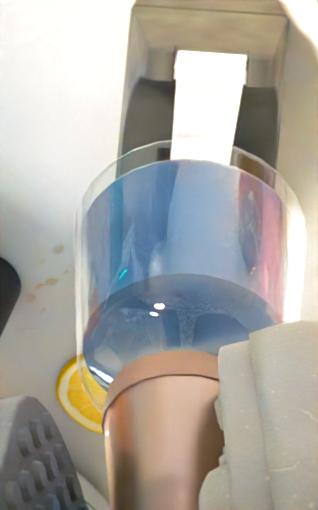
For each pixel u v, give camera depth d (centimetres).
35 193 39.3
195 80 28.9
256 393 8.9
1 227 40.3
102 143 37.8
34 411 10.4
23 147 38.1
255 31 30.3
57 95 36.7
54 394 45.6
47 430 10.5
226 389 9.1
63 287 42.0
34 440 10.1
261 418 8.5
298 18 34.6
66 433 47.1
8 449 9.3
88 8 34.7
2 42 35.6
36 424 10.1
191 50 28.7
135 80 31.0
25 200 39.5
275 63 28.8
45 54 35.8
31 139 37.9
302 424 8.2
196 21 30.8
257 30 30.4
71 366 44.1
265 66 28.5
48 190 39.2
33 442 10.1
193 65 28.6
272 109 32.2
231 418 8.6
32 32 35.3
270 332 9.7
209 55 28.5
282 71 31.8
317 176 38.3
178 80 28.9
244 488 7.8
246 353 9.5
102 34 35.3
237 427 8.5
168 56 28.4
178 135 31.2
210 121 30.5
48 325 43.2
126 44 35.4
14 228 40.3
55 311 42.8
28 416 10.2
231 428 8.5
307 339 9.4
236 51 28.7
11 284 40.8
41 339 43.7
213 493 7.9
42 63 36.0
